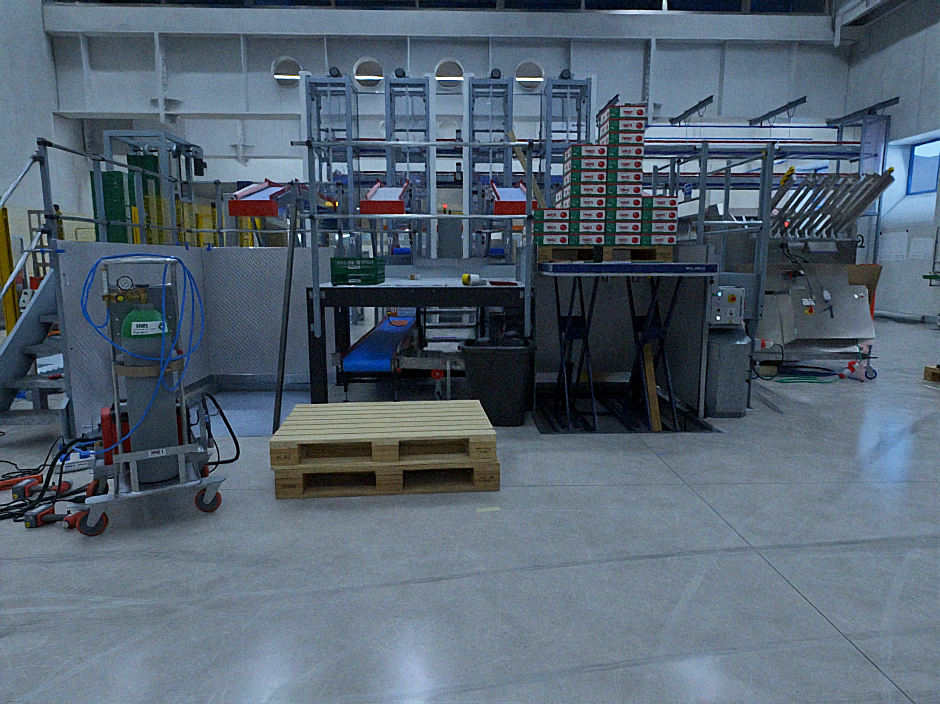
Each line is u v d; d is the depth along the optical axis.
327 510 3.013
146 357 2.737
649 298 5.944
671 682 1.788
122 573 2.408
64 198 14.058
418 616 2.118
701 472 3.553
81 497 3.085
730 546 2.636
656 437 4.253
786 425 4.563
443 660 1.885
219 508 3.037
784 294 6.493
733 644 1.964
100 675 1.817
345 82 11.000
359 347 5.733
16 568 2.446
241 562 2.495
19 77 12.616
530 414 4.885
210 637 2.000
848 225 6.493
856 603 2.199
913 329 10.866
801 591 2.278
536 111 14.234
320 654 1.914
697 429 4.715
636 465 3.674
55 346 4.379
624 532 2.771
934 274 11.588
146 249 4.853
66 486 3.227
